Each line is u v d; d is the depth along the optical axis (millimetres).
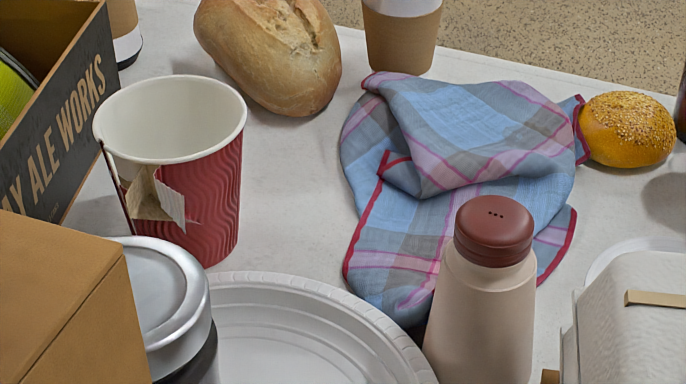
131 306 249
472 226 439
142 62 765
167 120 581
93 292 228
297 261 579
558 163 618
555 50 2219
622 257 340
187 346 353
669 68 2159
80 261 231
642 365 296
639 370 295
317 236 597
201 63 763
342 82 739
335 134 684
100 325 235
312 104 680
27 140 545
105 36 655
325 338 525
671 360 297
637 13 2370
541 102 677
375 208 608
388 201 617
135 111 566
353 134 656
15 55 686
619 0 2426
